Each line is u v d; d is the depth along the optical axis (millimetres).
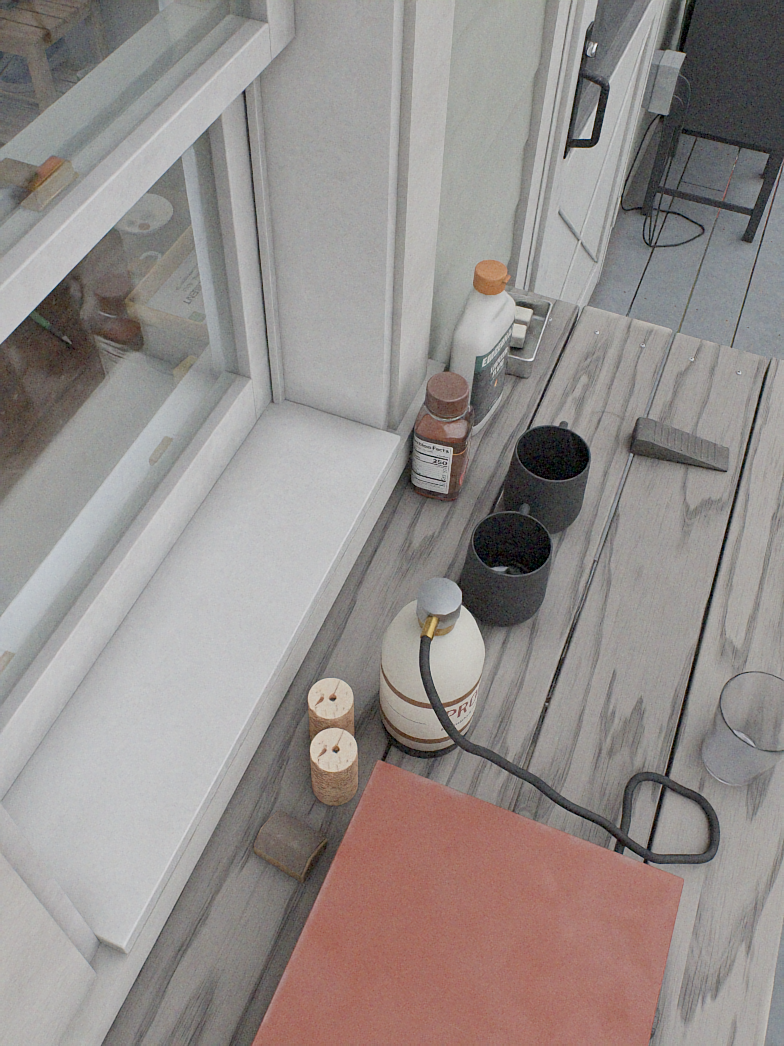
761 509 1250
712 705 1081
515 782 1021
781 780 1030
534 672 1098
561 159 1608
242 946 915
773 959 923
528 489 1151
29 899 649
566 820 997
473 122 1141
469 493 1251
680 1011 893
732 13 2545
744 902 953
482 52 1080
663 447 1277
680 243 2970
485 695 1079
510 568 1169
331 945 815
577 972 808
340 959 809
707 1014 892
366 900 838
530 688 1086
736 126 2752
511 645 1118
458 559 1188
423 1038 775
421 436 1160
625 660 1111
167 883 859
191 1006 883
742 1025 888
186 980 896
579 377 1384
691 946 927
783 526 1235
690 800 1014
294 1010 785
